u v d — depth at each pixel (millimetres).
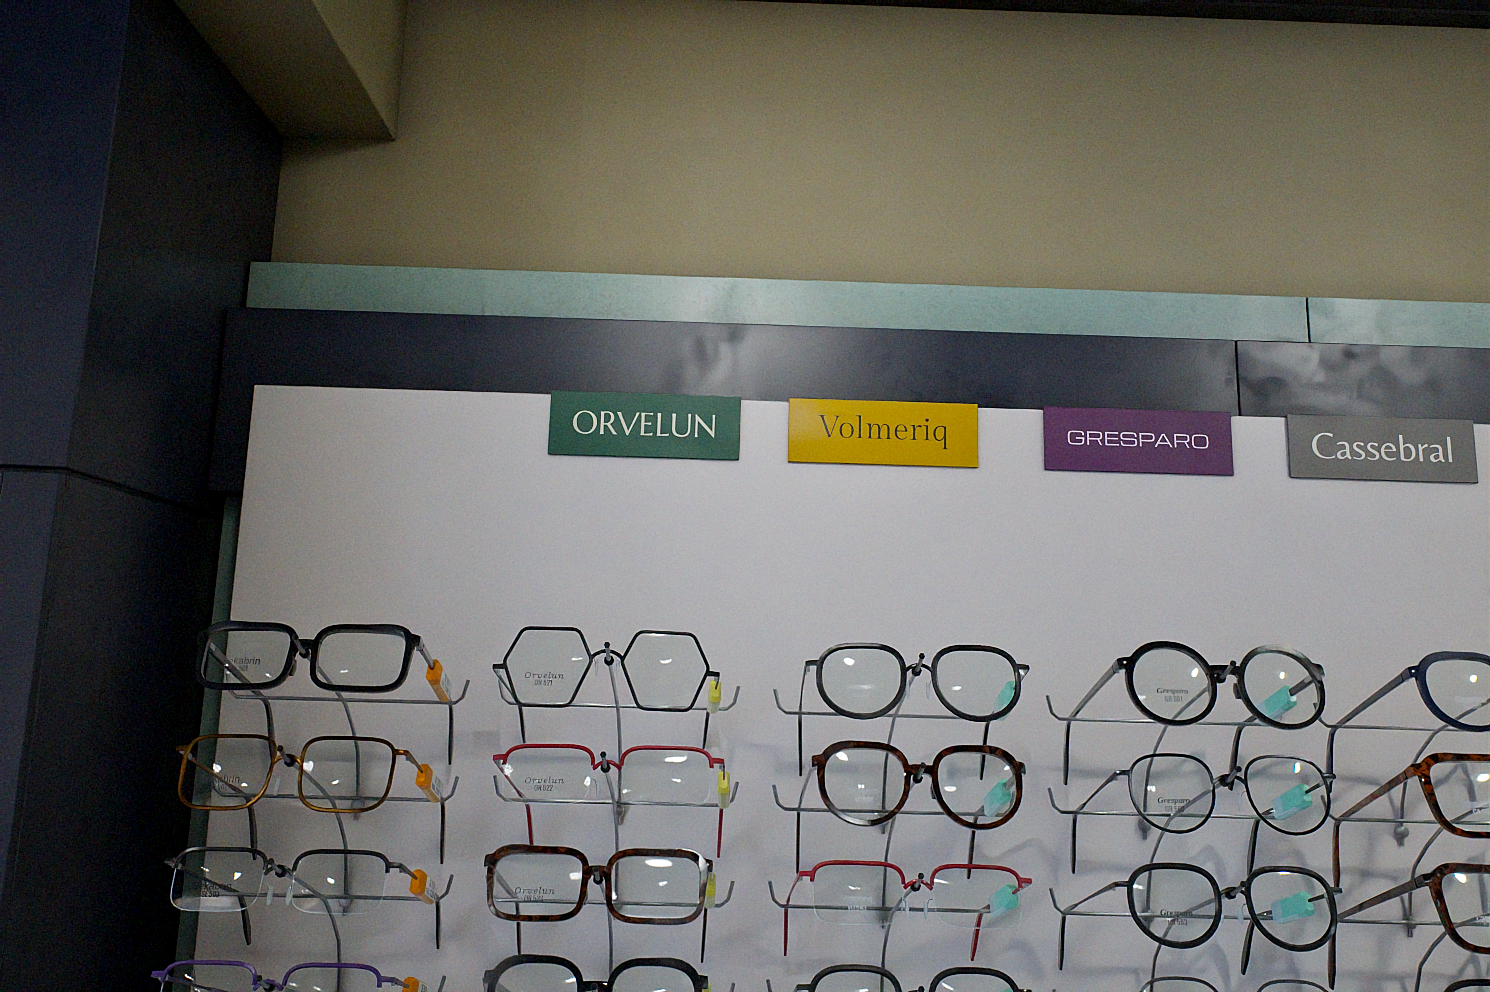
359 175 952
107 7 703
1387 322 900
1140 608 801
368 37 875
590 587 796
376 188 950
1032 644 795
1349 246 959
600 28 980
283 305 884
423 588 793
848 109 972
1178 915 633
